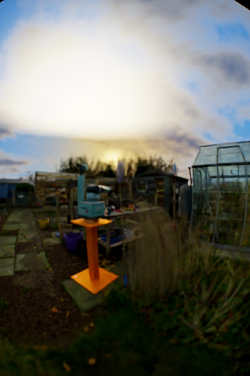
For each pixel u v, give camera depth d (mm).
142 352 367
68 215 3997
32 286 1032
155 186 7183
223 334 259
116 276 1517
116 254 2229
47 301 871
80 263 1828
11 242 2051
